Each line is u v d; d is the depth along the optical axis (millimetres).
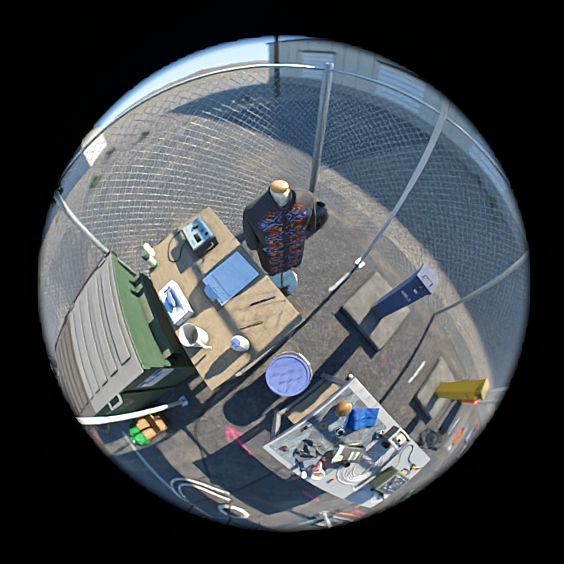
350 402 826
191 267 1114
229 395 1481
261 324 991
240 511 720
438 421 1198
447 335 1647
